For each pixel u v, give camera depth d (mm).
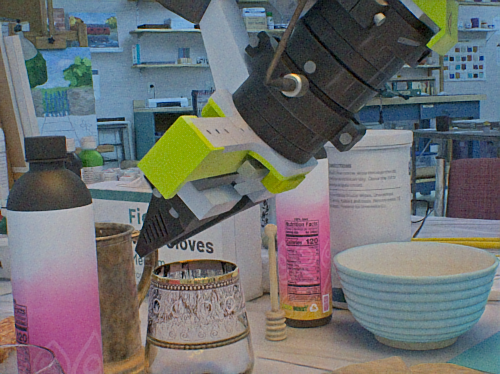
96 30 7168
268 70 329
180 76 7614
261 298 849
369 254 749
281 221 732
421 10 353
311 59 369
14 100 1506
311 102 370
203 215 370
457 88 9111
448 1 356
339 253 717
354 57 365
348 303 680
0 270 984
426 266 749
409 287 619
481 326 719
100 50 7150
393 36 355
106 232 649
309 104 370
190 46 7629
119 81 7356
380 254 753
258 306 817
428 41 364
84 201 460
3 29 4949
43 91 4303
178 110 6928
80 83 4391
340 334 711
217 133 344
